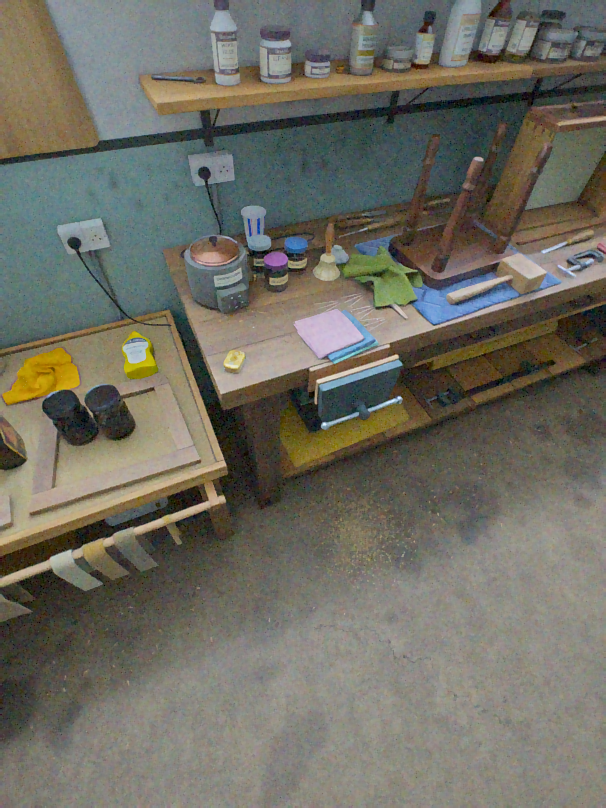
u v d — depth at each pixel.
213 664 1.292
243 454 1.781
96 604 1.390
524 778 1.140
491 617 1.401
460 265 1.171
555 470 1.776
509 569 1.505
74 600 1.396
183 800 1.093
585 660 1.327
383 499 1.667
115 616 1.369
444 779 1.135
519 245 1.327
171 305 1.434
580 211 1.469
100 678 1.259
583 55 1.140
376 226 1.344
